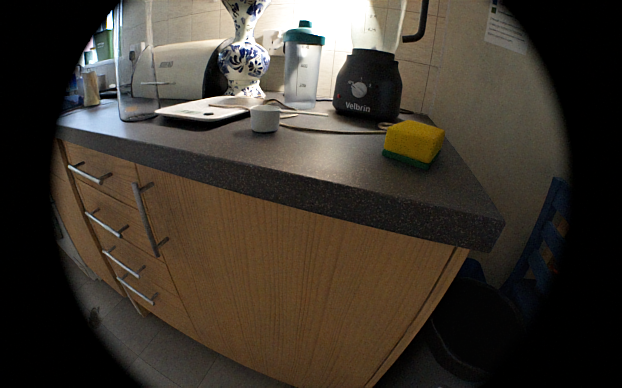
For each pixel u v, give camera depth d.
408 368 0.517
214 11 0.745
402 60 0.651
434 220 0.209
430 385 0.441
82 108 0.550
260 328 0.486
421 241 0.267
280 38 0.700
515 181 0.674
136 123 0.379
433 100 0.668
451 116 0.672
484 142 0.666
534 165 0.627
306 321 0.413
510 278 0.680
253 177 0.253
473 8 0.509
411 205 0.211
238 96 0.572
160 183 0.378
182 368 0.721
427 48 0.610
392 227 0.227
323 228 0.304
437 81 0.640
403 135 0.280
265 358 0.570
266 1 0.494
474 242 0.204
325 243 0.314
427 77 0.648
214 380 0.709
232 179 0.264
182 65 0.583
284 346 0.494
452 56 0.595
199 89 0.575
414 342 0.522
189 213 0.383
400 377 0.550
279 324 0.450
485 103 0.616
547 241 0.514
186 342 0.824
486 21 0.512
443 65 0.616
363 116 0.499
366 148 0.328
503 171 0.677
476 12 0.511
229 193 0.330
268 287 0.399
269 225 0.332
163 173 0.363
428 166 0.273
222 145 0.294
